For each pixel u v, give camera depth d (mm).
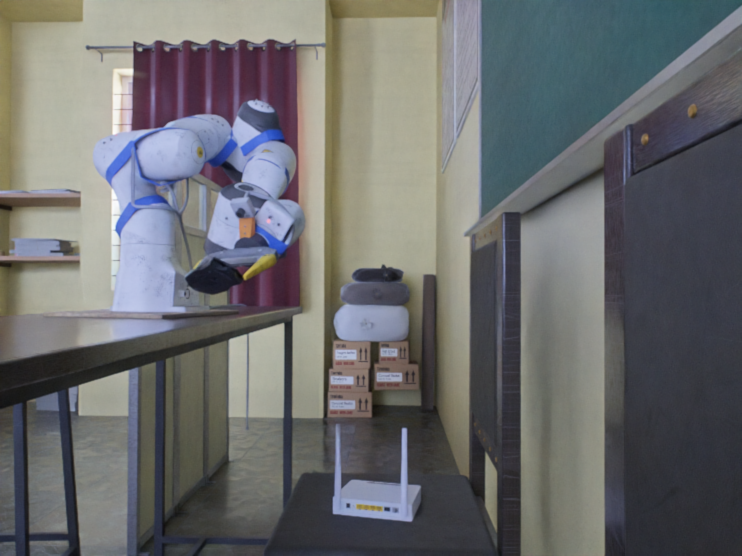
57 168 5318
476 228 2032
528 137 1538
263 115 1534
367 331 4631
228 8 4724
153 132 1297
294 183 4592
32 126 5331
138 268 1287
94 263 4733
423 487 1509
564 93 1213
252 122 1532
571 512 1219
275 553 1156
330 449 3741
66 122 5321
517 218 1142
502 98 1910
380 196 5211
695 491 400
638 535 493
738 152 351
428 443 3896
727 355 362
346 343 4720
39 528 2492
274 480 3130
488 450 1331
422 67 5214
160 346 813
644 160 506
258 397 4671
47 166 5321
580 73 1109
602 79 991
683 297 417
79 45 5327
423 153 5203
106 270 4729
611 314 567
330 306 5161
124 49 4750
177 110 4664
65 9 5101
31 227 5318
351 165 5224
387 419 4612
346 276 5212
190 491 2841
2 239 5233
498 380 1177
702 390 391
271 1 4713
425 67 5213
